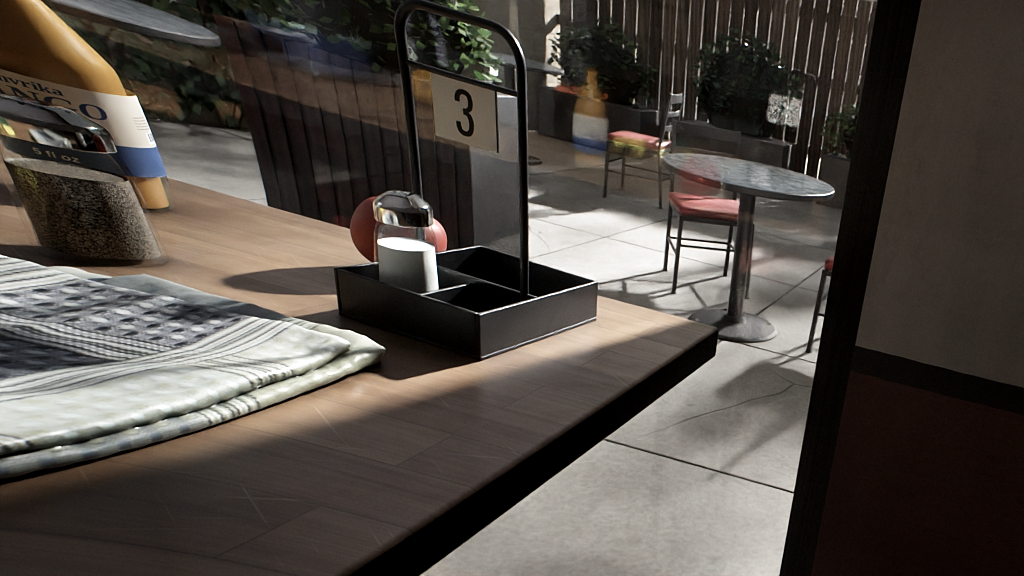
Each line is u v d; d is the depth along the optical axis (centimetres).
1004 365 81.6
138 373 41.5
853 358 85.2
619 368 57.4
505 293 58.6
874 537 93.0
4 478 36.4
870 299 82.4
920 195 77.4
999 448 85.2
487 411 48.0
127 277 51.3
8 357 41.7
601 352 59.5
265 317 50.5
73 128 54.6
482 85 53.3
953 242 78.3
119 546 33.7
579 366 56.4
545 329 59.5
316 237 70.6
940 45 72.3
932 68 73.1
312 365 46.4
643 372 57.5
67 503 35.7
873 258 80.7
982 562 90.8
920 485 89.0
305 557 34.0
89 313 46.4
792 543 98.2
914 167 76.6
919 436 86.8
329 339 48.2
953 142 74.9
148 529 34.6
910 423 86.5
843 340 86.7
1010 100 72.6
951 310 80.8
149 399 40.1
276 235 69.0
